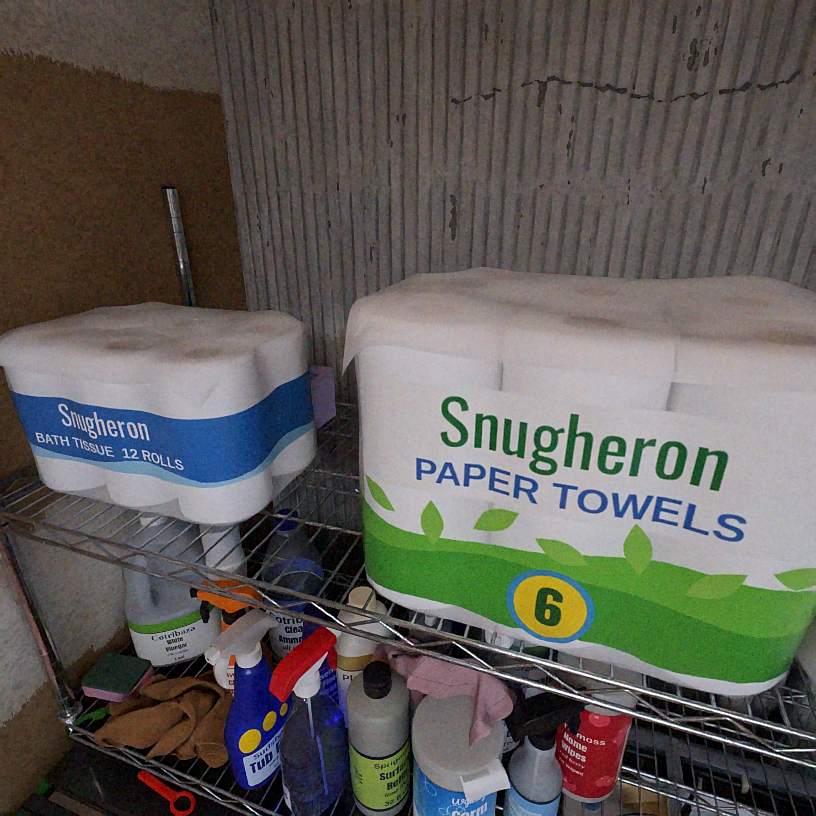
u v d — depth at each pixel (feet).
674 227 2.806
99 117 2.608
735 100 2.519
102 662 2.950
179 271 3.113
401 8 2.846
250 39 3.180
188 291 3.168
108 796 2.539
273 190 3.507
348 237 3.454
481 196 3.076
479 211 3.112
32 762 2.727
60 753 2.884
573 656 2.254
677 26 2.487
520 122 2.862
